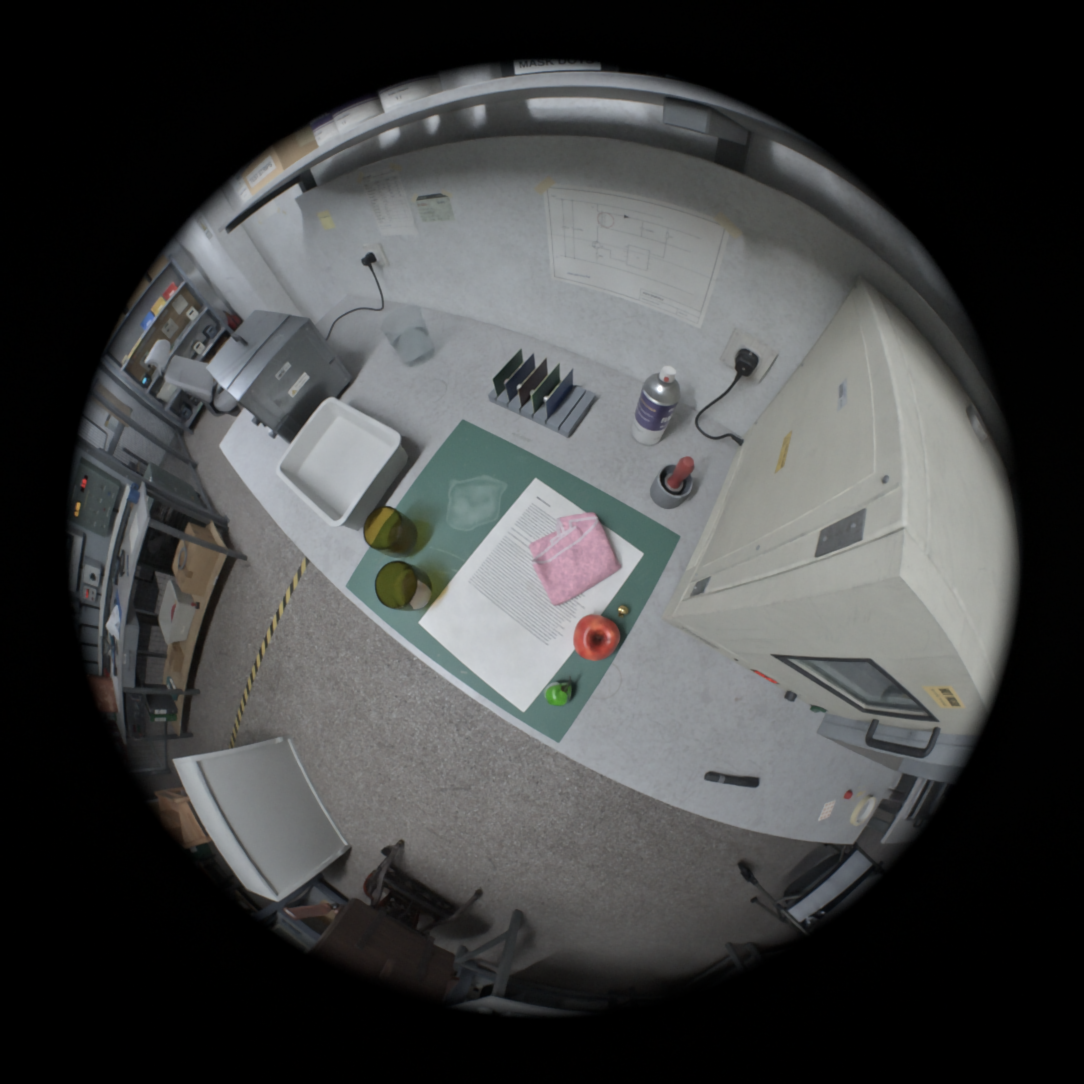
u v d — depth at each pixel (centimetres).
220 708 132.3
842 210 12.9
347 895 95.3
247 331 52.0
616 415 63.7
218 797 57.5
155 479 114.1
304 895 86.7
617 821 114.2
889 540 10.7
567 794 119.9
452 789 122.3
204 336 176.0
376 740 129.5
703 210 25.4
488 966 76.1
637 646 52.1
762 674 44.1
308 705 134.4
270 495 64.7
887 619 11.9
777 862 91.7
